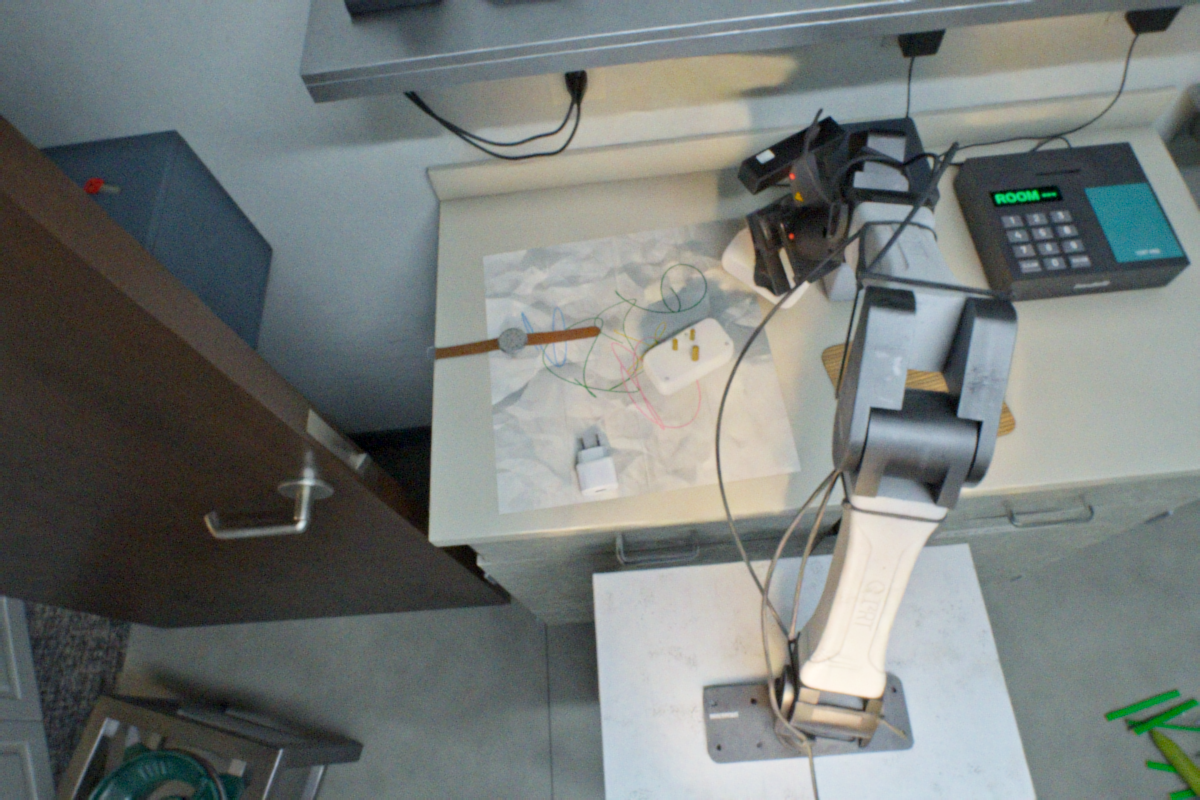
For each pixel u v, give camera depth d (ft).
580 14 1.912
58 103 2.844
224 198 3.337
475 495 2.827
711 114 3.156
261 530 2.746
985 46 2.909
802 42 1.931
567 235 3.317
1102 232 2.868
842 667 1.818
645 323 3.084
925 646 2.368
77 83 2.768
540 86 2.956
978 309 1.425
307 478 2.747
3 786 4.959
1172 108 3.281
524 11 1.937
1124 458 2.661
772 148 2.419
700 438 2.844
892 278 1.483
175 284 1.775
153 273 1.694
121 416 2.160
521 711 5.344
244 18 2.578
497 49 1.889
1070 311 2.935
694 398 2.918
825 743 2.063
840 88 3.066
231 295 3.323
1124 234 2.851
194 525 3.227
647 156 3.293
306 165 3.261
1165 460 2.644
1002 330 1.411
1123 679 5.069
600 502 2.771
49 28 2.546
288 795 5.234
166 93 2.845
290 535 3.470
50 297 1.586
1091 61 3.008
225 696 5.570
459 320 3.174
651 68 2.911
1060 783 4.839
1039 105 3.156
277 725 5.447
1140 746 4.884
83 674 5.734
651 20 1.878
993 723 2.254
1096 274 2.800
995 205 2.965
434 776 5.207
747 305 3.078
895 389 1.463
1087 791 4.803
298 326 4.492
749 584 2.503
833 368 2.909
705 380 2.947
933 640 2.373
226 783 4.263
